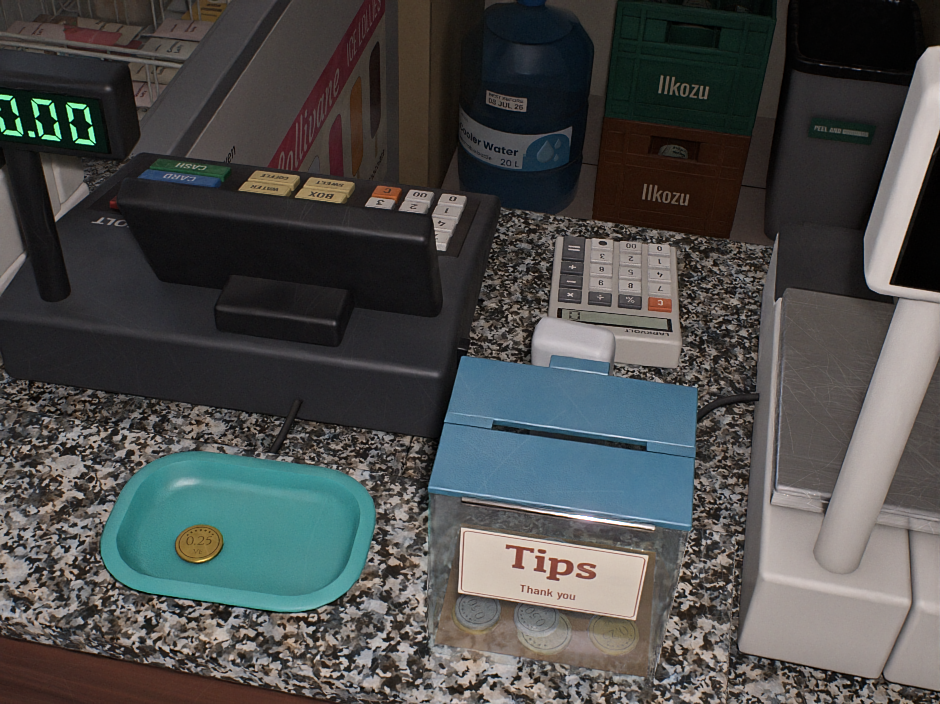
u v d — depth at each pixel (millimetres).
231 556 638
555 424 552
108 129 778
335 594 608
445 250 970
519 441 544
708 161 2513
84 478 679
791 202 2557
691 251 1087
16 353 907
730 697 758
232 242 839
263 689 631
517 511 519
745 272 1067
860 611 713
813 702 757
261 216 808
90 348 891
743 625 750
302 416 901
